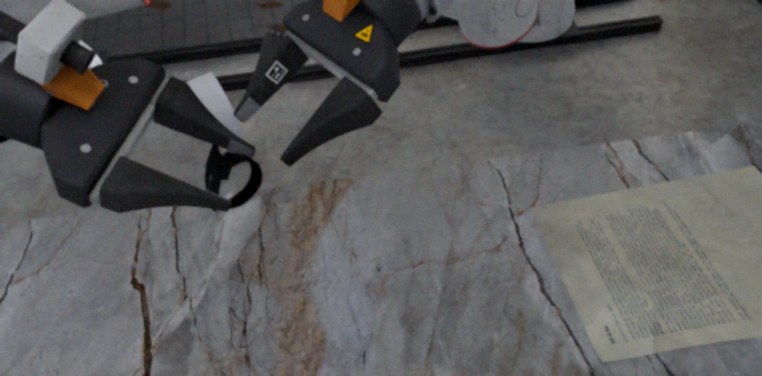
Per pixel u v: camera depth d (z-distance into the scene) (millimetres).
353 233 662
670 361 529
